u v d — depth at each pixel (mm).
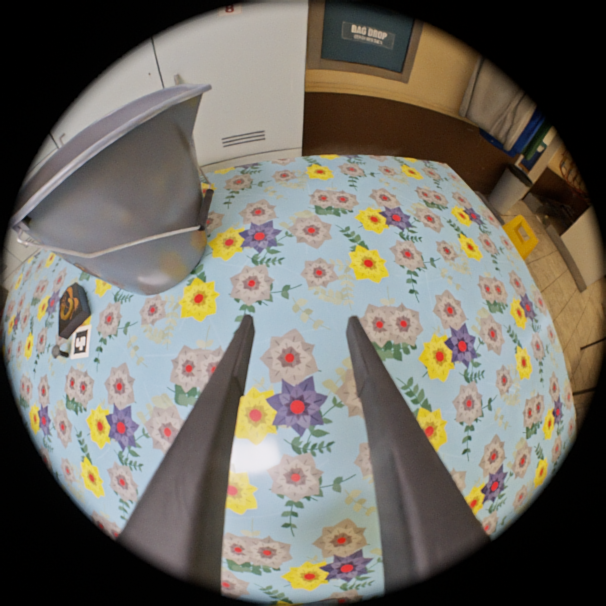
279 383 282
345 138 1062
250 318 99
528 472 185
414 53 522
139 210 169
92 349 276
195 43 218
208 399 60
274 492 215
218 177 474
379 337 314
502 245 432
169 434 237
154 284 282
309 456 240
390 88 756
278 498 211
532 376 279
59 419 202
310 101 804
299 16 211
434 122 974
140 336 296
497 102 531
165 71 257
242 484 217
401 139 1108
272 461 235
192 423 51
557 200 2160
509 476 193
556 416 228
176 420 248
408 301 342
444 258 389
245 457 235
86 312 288
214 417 54
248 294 336
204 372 281
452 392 277
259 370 288
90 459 187
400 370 293
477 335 319
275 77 381
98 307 312
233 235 388
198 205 272
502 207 1576
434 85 707
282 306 330
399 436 50
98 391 246
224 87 369
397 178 504
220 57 282
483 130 818
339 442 249
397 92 778
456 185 534
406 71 640
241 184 459
